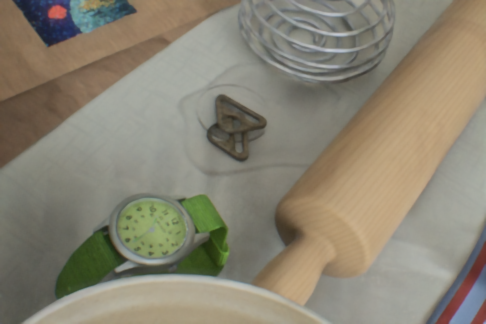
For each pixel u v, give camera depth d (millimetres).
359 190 377
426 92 437
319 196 369
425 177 417
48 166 399
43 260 360
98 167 408
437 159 428
